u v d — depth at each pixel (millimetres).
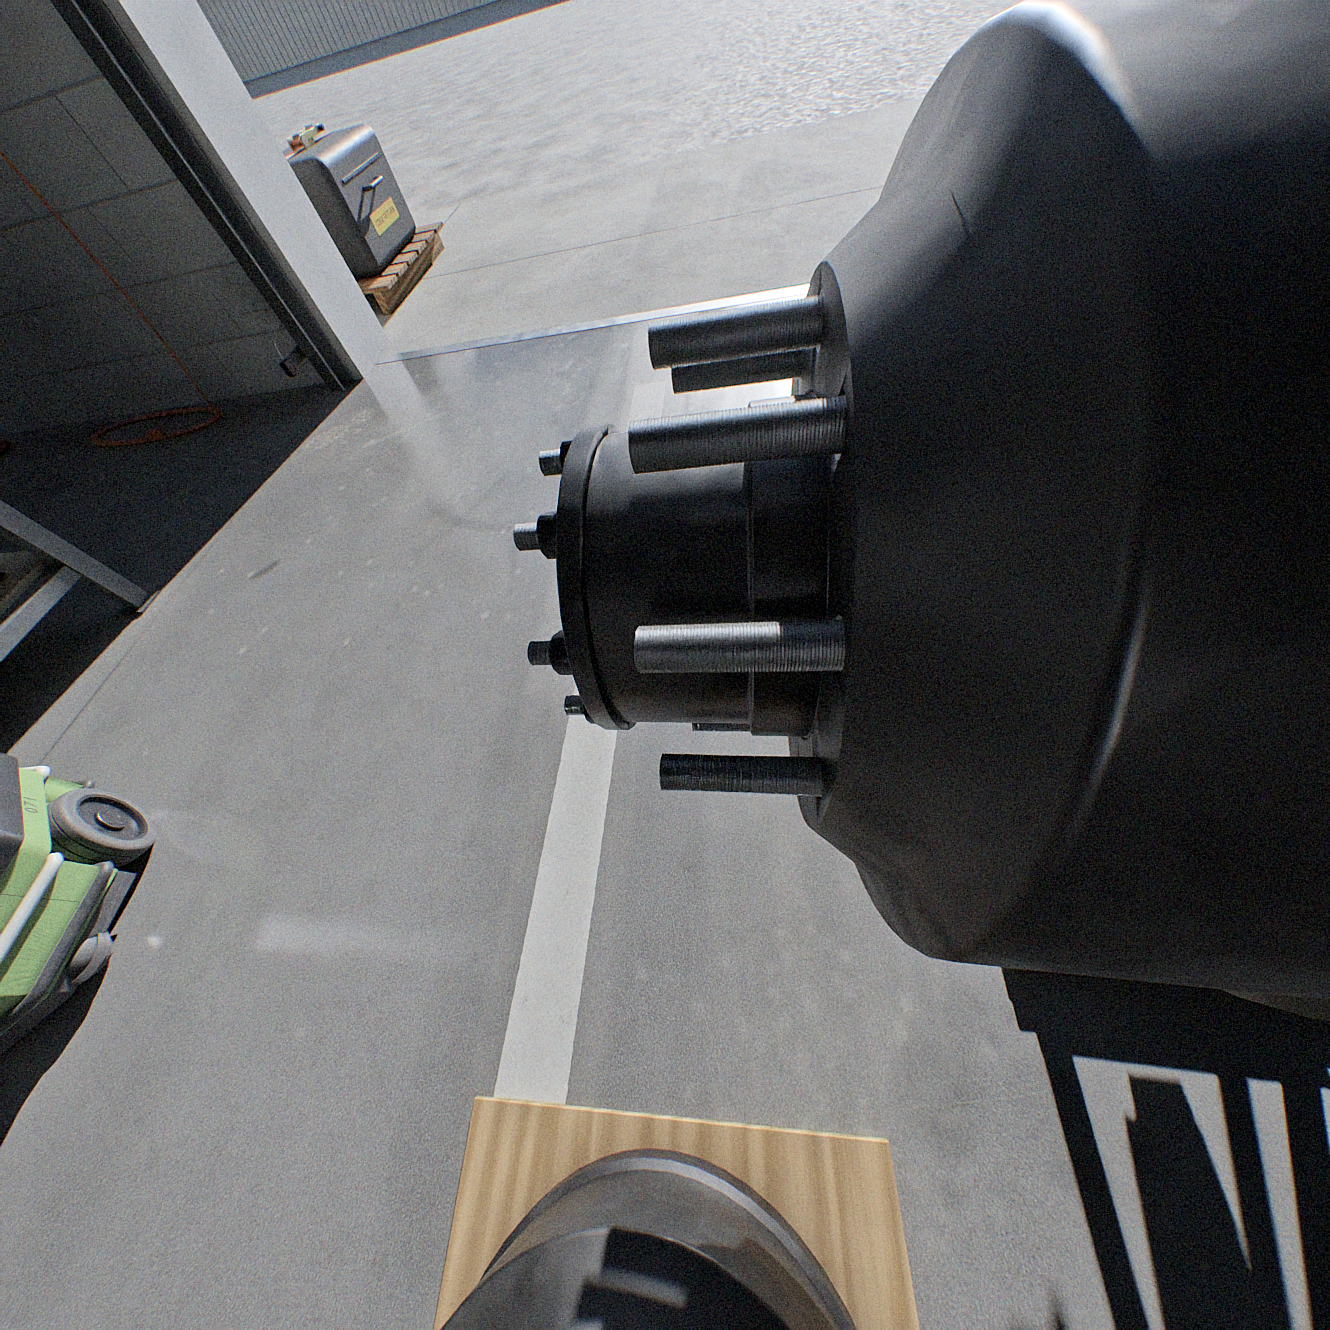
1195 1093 522
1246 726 107
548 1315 380
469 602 1133
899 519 154
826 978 633
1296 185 95
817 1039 602
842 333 183
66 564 1204
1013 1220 498
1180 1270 463
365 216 2146
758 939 670
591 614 258
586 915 726
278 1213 607
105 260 1662
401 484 1460
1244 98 101
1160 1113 519
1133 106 106
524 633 1050
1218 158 99
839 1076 580
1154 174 101
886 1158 529
